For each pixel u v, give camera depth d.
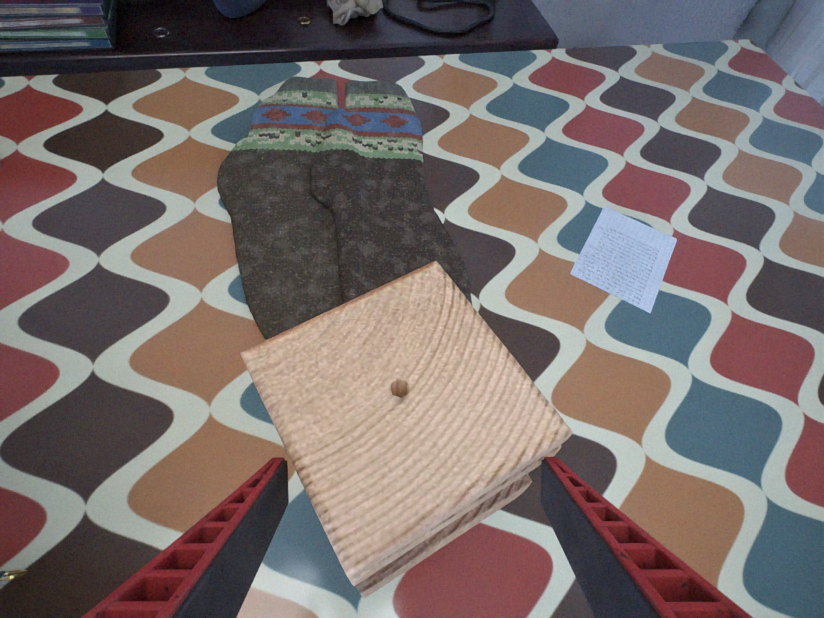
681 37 1.148
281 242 0.450
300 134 0.530
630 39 1.301
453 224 0.500
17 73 0.667
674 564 0.102
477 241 0.492
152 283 0.428
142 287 0.424
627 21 1.301
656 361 0.439
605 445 0.392
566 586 0.336
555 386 0.415
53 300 0.409
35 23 0.638
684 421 0.411
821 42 0.869
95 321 0.403
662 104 0.652
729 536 0.365
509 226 0.507
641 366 0.434
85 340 0.393
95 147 0.505
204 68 0.592
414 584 0.327
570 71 0.671
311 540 0.334
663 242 0.517
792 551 0.364
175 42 0.709
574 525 0.131
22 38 0.651
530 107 0.618
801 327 0.477
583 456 0.385
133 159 0.502
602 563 0.111
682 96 0.667
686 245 0.519
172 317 0.412
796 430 0.417
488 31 0.813
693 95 0.671
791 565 0.358
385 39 0.769
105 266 0.432
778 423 0.419
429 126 0.578
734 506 0.377
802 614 0.342
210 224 0.468
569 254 0.495
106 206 0.467
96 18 0.653
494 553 0.342
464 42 0.791
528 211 0.521
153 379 0.382
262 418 0.375
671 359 0.442
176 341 0.401
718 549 0.359
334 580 0.323
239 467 0.355
